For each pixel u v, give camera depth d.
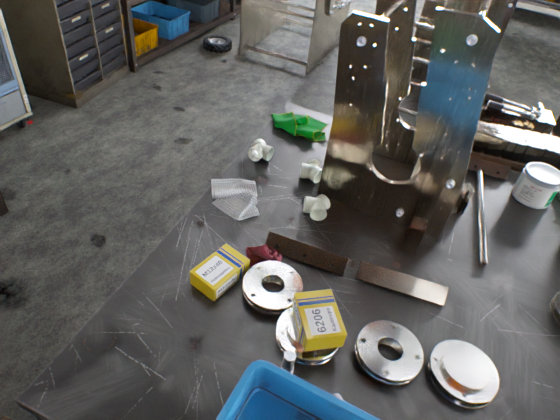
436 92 1.209
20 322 1.791
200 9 4.070
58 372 1.025
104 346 1.084
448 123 1.244
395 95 1.653
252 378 0.891
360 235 1.461
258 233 1.422
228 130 2.991
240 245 1.376
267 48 4.076
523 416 1.054
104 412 0.970
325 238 1.435
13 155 2.575
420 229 1.354
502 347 1.192
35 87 3.020
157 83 3.382
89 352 1.069
